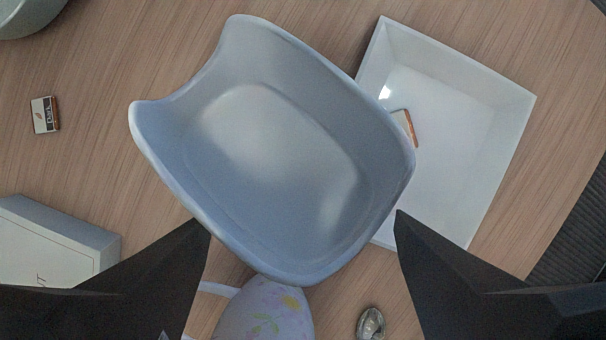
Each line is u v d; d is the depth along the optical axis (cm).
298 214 15.2
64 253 25.8
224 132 16.2
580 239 109.8
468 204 26.0
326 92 13.2
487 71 23.0
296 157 15.9
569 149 25.6
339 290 29.3
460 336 7.7
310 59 12.0
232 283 29.6
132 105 11.3
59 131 27.3
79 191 28.4
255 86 16.8
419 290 10.1
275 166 15.8
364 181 15.6
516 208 27.0
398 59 24.4
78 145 27.5
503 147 24.5
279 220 15.2
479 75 23.4
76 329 5.4
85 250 25.6
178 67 25.7
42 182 28.4
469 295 7.4
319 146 16.0
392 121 11.1
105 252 26.4
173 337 9.3
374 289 29.1
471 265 8.2
